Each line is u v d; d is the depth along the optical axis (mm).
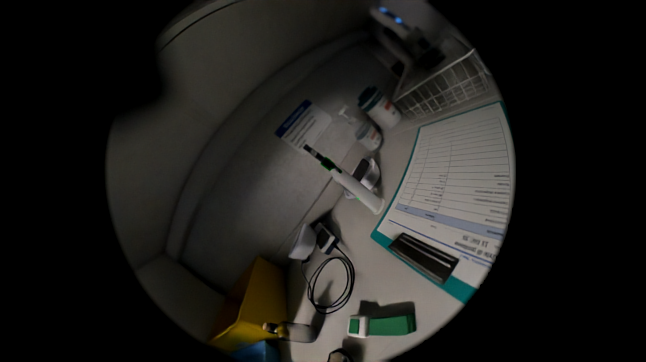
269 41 223
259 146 410
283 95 423
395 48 549
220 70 185
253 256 378
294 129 433
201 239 335
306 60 409
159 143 141
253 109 360
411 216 146
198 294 206
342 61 509
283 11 148
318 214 415
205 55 122
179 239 267
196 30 63
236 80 257
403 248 115
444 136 145
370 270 144
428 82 252
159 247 199
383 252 150
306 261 299
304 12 185
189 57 95
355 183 215
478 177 62
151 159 131
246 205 390
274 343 93
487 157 52
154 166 146
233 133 344
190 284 218
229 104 305
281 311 171
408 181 193
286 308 189
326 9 209
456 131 118
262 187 405
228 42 139
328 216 409
